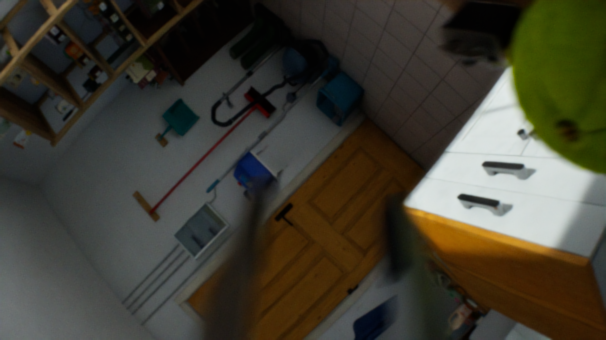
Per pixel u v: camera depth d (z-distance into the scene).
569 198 0.688
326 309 2.711
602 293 0.573
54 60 2.123
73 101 2.093
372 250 2.812
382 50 2.101
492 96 1.325
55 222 2.698
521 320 1.093
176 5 2.238
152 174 2.904
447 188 1.124
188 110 2.988
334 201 2.891
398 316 0.116
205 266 2.762
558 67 0.119
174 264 2.758
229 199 2.876
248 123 3.006
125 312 2.584
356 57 2.408
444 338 0.100
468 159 1.151
